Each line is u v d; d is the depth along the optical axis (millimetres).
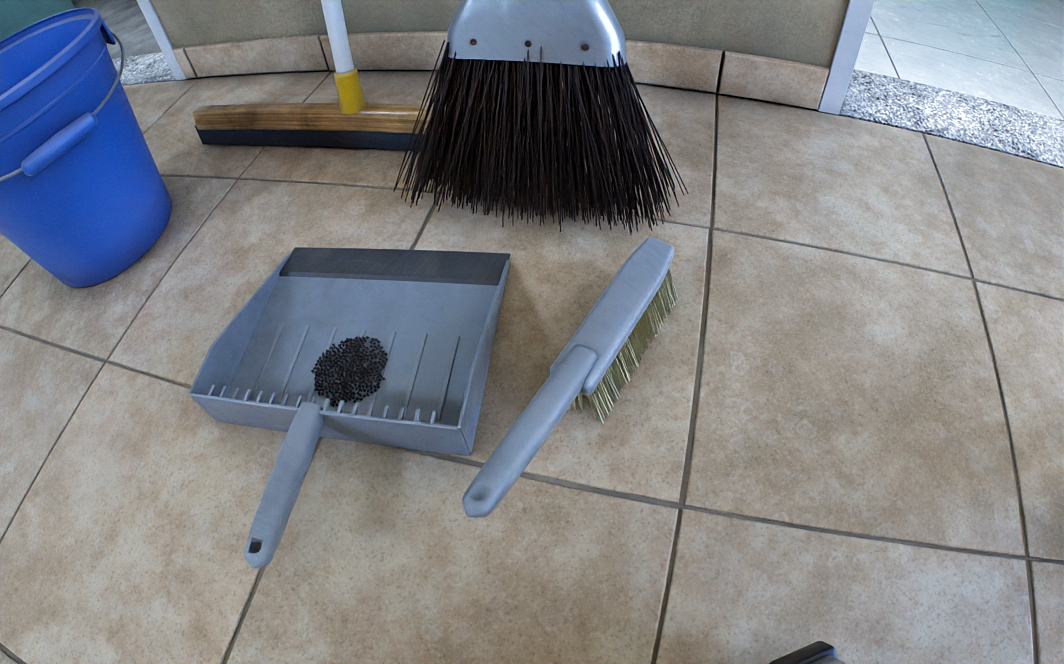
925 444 404
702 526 392
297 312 538
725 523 392
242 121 697
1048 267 496
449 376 480
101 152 510
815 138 640
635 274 454
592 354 407
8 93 386
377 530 412
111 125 514
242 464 452
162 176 728
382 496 428
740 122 666
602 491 418
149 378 514
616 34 432
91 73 467
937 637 320
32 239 512
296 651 362
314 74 839
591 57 444
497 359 492
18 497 445
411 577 390
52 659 356
